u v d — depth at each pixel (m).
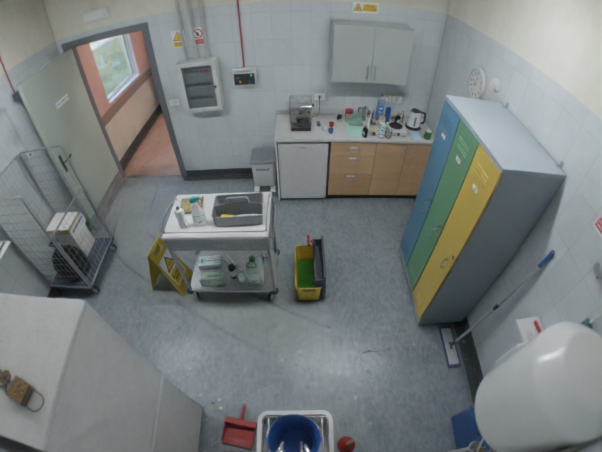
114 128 4.203
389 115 3.381
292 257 3.349
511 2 1.632
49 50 2.532
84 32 2.595
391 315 2.895
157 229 3.618
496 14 1.851
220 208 2.376
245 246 2.405
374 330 2.798
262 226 2.369
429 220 2.510
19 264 2.434
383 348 2.681
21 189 2.452
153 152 4.724
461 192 1.941
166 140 4.950
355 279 3.165
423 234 2.651
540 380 0.750
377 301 2.997
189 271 3.133
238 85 3.242
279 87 3.349
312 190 3.794
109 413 1.083
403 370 2.540
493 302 2.300
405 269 3.205
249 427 2.238
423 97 3.418
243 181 4.179
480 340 2.463
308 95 3.282
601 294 1.203
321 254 3.023
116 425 1.116
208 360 2.604
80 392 0.925
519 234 1.856
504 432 0.881
